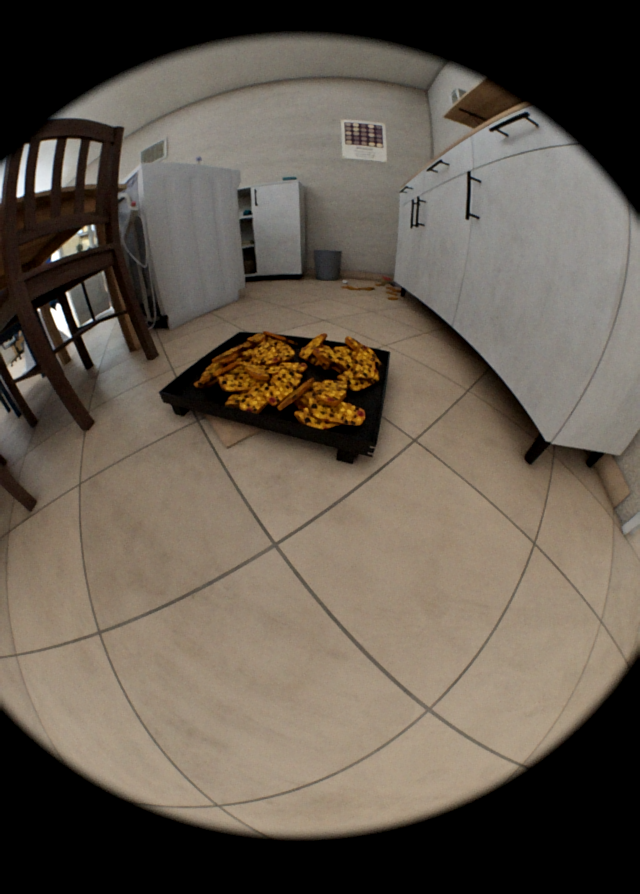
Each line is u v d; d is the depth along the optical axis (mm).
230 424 439
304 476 360
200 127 679
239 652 182
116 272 465
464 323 538
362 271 1858
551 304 198
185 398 421
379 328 828
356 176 1149
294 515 313
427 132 552
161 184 472
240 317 966
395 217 1385
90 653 131
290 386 436
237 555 272
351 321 879
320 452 393
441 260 611
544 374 253
